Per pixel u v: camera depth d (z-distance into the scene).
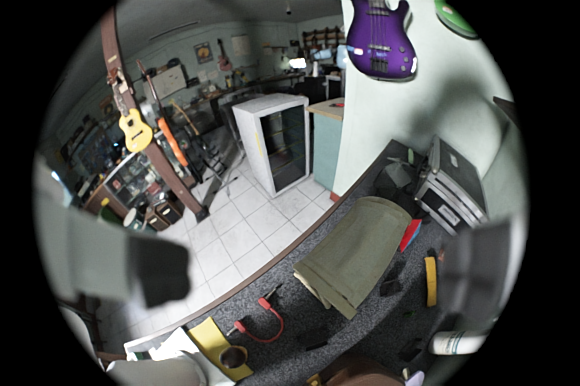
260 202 1.443
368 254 0.137
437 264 0.192
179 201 1.618
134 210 1.066
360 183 0.411
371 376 0.052
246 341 0.180
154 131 1.065
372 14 0.164
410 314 0.135
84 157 1.038
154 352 0.105
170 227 1.353
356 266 0.133
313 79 1.665
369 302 0.202
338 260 0.147
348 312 0.100
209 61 2.310
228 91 2.702
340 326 0.183
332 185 1.340
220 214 1.403
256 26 2.203
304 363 0.139
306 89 1.885
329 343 0.163
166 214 1.254
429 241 0.240
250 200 1.477
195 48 1.854
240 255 1.098
